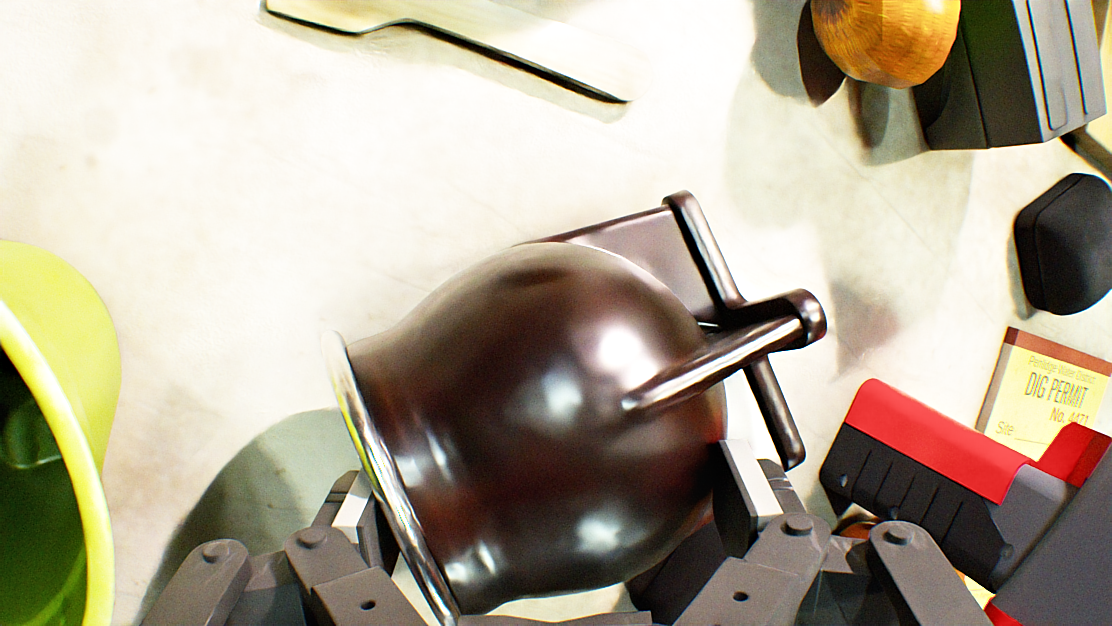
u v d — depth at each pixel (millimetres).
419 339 175
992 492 222
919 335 304
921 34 214
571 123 239
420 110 224
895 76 229
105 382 170
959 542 226
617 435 159
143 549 221
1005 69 223
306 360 227
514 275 177
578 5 232
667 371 166
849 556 131
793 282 277
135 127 198
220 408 221
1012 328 320
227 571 124
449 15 214
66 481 188
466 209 234
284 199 216
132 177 200
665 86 246
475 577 163
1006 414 326
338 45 212
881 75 232
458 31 216
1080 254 284
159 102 199
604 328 166
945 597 108
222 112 205
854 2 219
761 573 113
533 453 157
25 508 179
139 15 191
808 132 267
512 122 233
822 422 295
